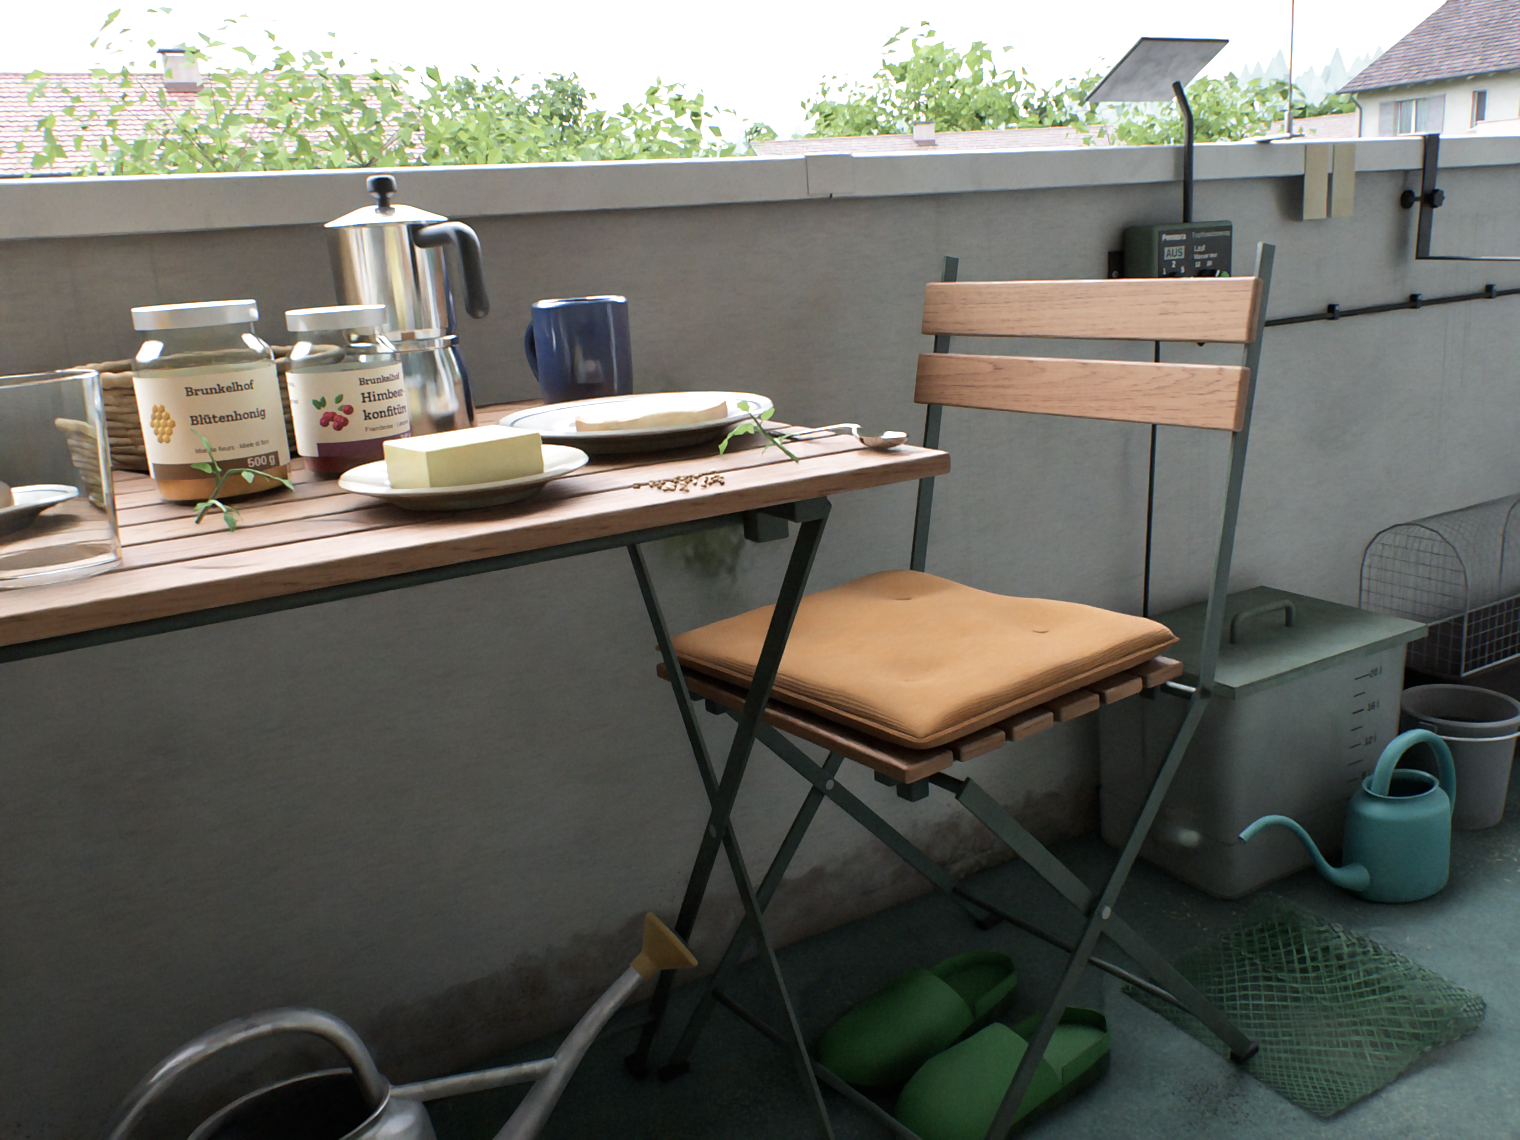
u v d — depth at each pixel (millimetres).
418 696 1323
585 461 758
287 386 938
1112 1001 1464
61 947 1192
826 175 1415
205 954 1261
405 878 1352
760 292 1441
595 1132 1304
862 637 1186
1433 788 1629
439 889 1374
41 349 1097
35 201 1046
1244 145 1737
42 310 1093
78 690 1160
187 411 775
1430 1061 1329
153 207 1090
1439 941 1540
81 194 1062
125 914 1216
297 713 1264
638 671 1449
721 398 937
